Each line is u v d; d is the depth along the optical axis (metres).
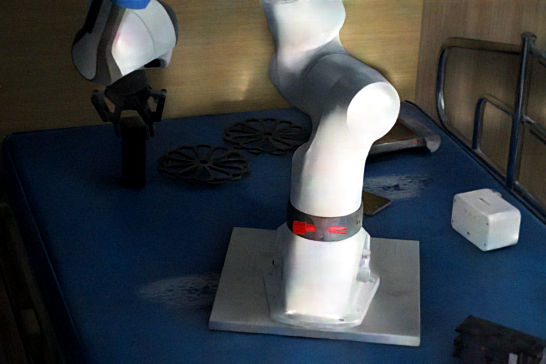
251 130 2.745
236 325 2.079
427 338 2.089
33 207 2.454
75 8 2.756
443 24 3.180
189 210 2.452
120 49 2.193
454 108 3.289
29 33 2.748
